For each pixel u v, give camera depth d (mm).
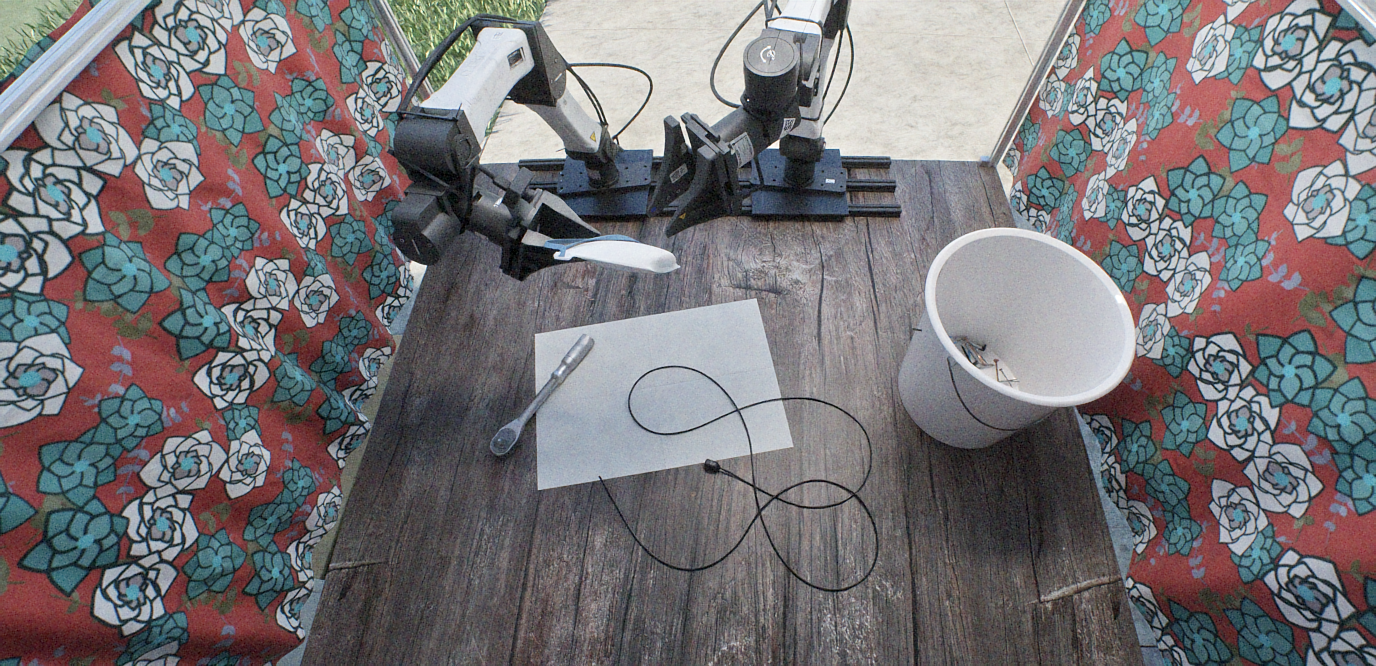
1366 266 455
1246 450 583
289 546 769
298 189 774
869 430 887
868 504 829
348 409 864
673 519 828
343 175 875
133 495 547
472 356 979
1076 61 902
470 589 785
